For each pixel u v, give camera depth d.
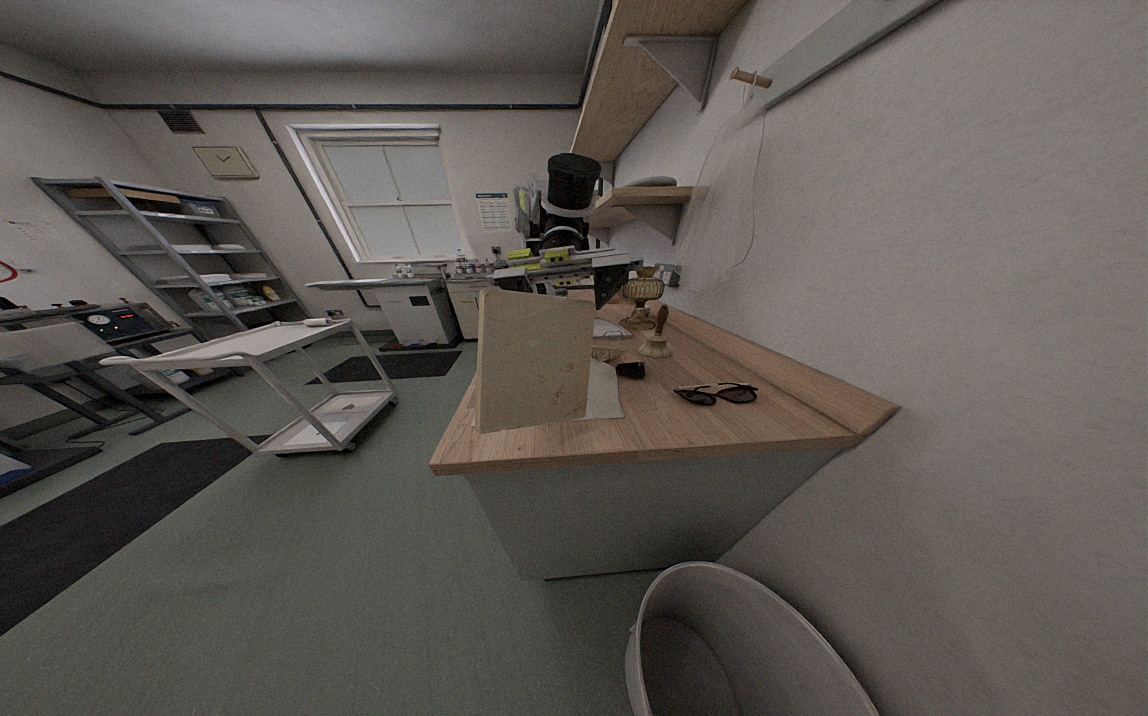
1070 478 0.208
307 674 0.601
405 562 0.813
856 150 0.328
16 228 1.478
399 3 1.314
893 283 0.304
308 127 1.992
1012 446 0.234
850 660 0.388
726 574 0.463
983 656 0.261
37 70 1.583
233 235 2.352
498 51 1.650
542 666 0.603
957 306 0.258
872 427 0.325
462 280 2.288
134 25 1.395
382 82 1.839
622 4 0.462
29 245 1.512
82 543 0.888
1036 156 0.211
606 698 0.558
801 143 0.395
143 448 1.339
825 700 0.369
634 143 1.039
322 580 0.774
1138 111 0.174
